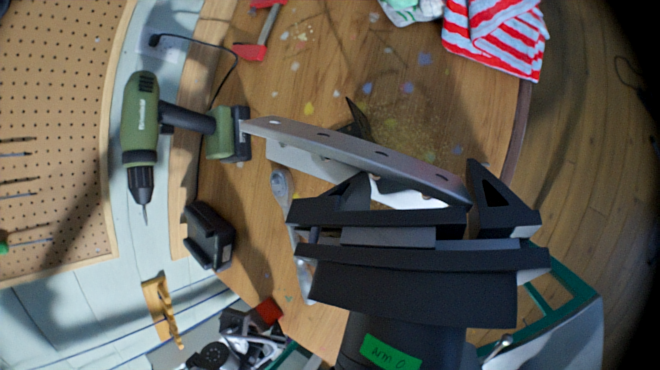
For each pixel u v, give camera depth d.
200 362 0.210
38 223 0.175
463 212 0.056
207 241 0.431
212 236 0.408
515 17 0.100
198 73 0.402
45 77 0.126
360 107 0.263
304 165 0.158
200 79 0.414
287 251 0.369
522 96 0.140
